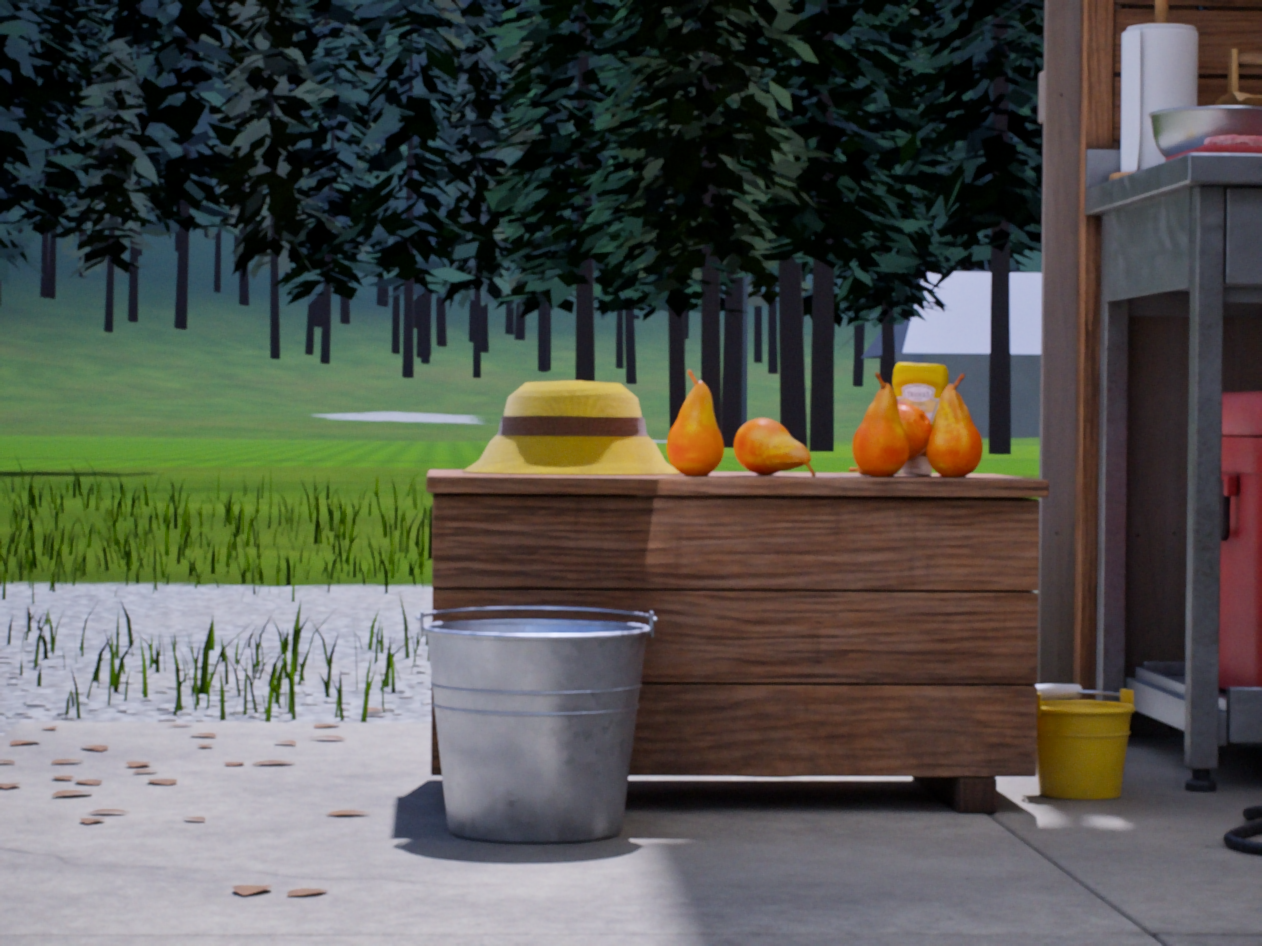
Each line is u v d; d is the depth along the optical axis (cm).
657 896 316.6
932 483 382.2
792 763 383.8
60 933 290.8
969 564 384.8
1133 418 477.9
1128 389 465.5
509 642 351.3
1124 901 316.1
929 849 353.0
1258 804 397.5
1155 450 478.2
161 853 344.2
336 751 450.1
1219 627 410.0
